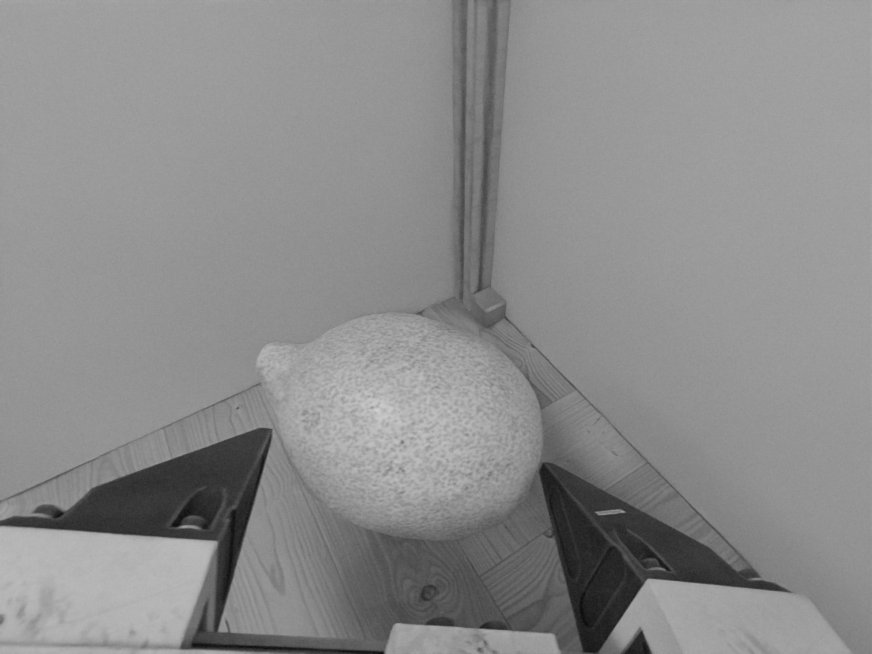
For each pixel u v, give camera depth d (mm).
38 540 93
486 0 222
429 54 245
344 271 305
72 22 172
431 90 258
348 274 308
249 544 261
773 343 185
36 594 85
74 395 263
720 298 196
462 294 369
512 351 339
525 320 338
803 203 156
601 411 302
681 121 180
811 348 173
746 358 197
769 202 165
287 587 246
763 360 191
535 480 278
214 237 247
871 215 142
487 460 146
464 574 247
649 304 231
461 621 233
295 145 239
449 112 272
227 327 286
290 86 221
